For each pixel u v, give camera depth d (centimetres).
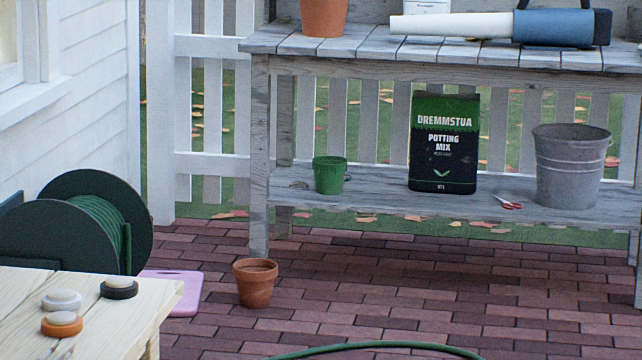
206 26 540.2
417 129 492.5
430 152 493.5
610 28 466.6
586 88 456.3
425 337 441.7
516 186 509.7
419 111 491.0
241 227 550.8
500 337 443.5
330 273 499.6
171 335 438.1
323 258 517.3
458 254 524.5
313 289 483.3
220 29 539.5
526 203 488.0
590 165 476.1
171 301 255.1
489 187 507.4
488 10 507.8
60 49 435.7
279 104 523.1
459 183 494.7
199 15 848.2
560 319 460.5
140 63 862.3
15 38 415.0
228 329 444.3
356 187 502.8
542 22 465.1
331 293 479.0
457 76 462.4
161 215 549.8
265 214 485.6
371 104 537.3
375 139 540.6
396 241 538.4
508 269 509.2
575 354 431.1
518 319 459.4
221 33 540.0
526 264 515.4
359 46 470.5
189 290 470.1
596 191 483.8
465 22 468.3
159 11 528.2
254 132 478.3
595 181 480.7
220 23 538.9
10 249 373.5
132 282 254.6
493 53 460.6
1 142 393.1
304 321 453.2
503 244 538.3
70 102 448.6
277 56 470.9
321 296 475.8
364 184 507.1
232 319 452.5
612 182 525.3
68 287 258.3
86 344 231.5
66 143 448.9
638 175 507.3
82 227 368.3
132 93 512.9
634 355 431.5
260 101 475.0
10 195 403.0
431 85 531.4
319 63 469.1
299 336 439.8
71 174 400.6
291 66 471.0
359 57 461.2
